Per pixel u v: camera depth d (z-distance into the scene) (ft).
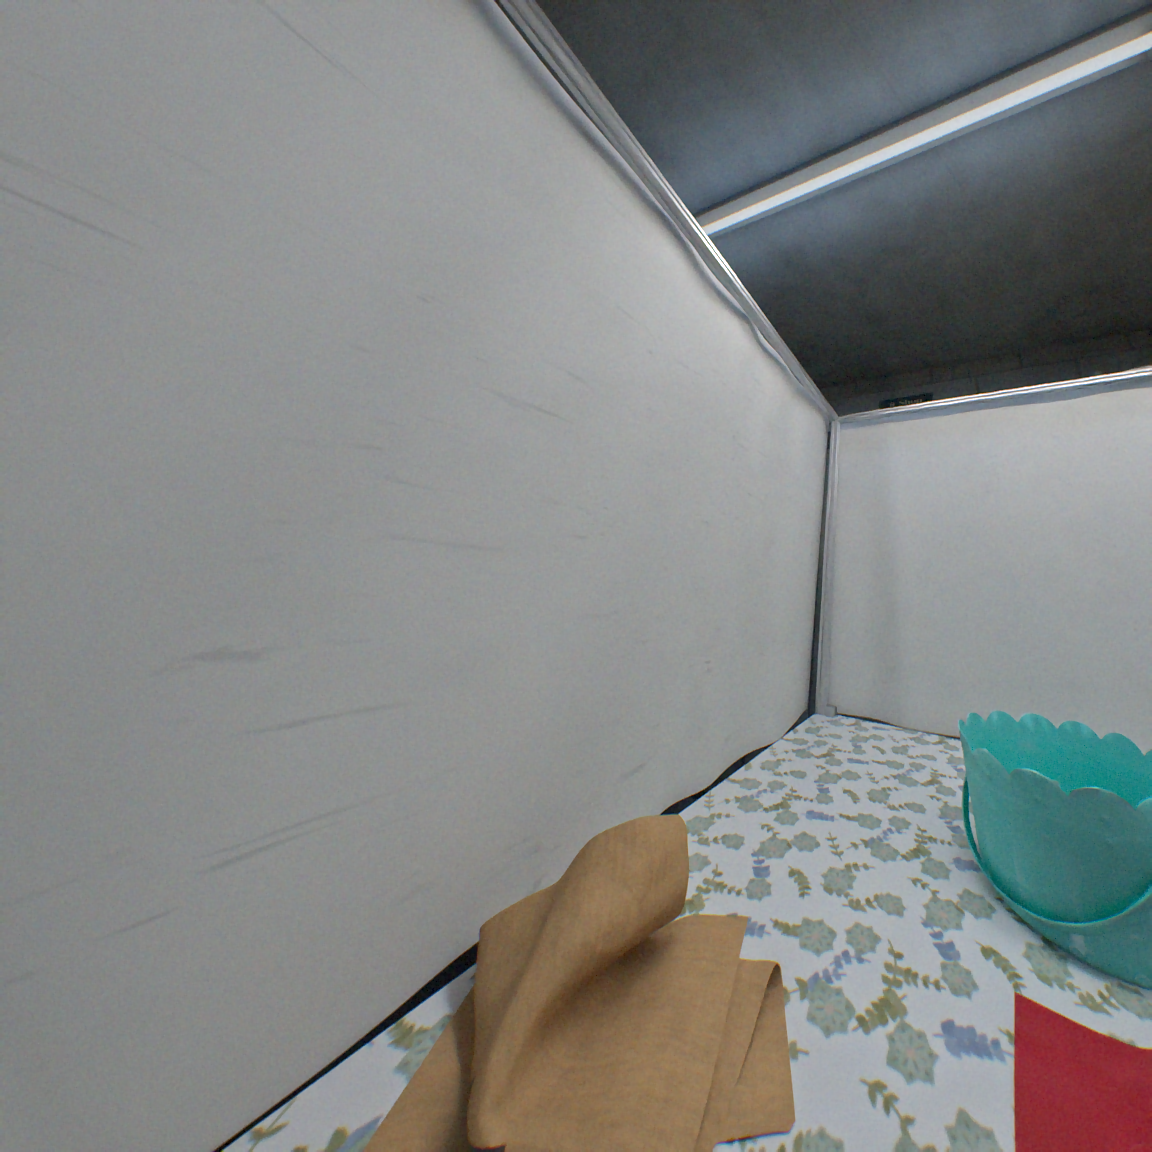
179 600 0.503
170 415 0.519
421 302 0.780
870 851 1.076
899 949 0.784
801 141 3.391
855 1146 0.502
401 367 0.735
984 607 2.233
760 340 2.229
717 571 1.612
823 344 6.176
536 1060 0.541
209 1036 0.474
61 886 0.415
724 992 0.637
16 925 0.395
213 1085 0.473
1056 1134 0.520
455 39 0.898
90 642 0.452
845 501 2.940
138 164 0.517
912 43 2.751
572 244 1.111
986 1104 0.551
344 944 0.580
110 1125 0.418
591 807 0.962
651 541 1.266
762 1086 0.549
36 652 0.427
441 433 0.770
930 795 1.395
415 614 0.697
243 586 0.545
